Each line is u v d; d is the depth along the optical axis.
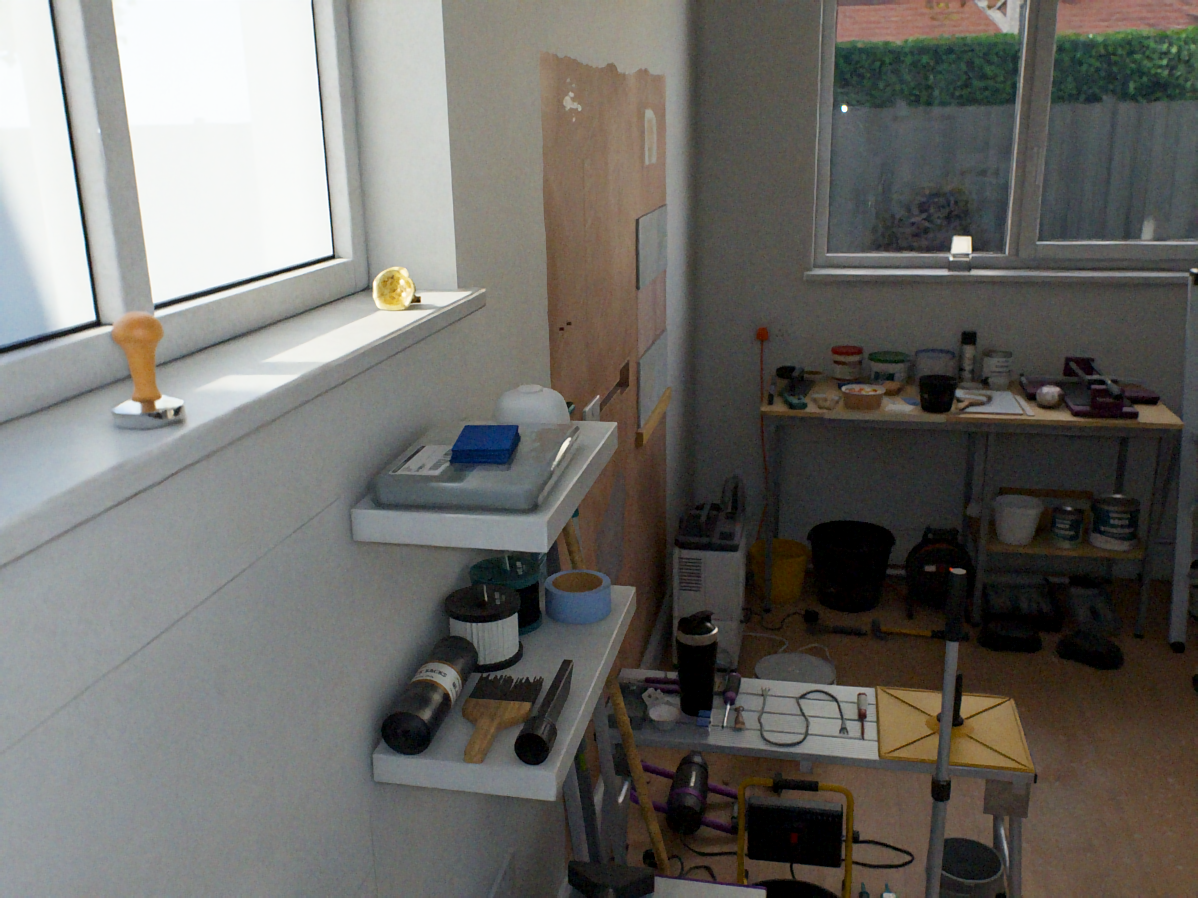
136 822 0.906
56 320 1.029
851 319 4.314
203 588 0.990
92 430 0.904
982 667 3.682
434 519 1.261
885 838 2.826
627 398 3.026
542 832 2.275
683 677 2.427
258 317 1.333
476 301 1.601
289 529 1.144
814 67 4.083
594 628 1.698
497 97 1.775
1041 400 3.820
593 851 2.147
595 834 2.135
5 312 0.965
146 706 0.913
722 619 3.599
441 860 1.659
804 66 4.089
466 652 1.521
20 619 0.765
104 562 0.852
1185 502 3.761
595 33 2.452
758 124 4.181
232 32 1.305
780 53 4.094
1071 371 4.108
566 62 2.207
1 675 0.749
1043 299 4.145
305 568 1.184
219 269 1.298
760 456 4.548
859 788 3.038
